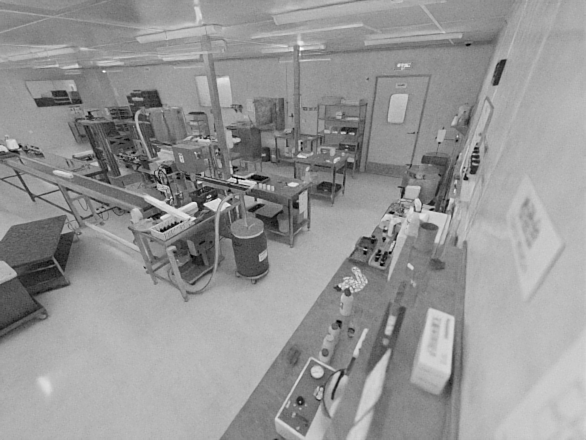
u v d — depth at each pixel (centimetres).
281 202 337.3
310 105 622.2
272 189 333.8
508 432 30.6
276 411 110.5
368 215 440.5
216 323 254.0
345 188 547.1
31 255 284.5
